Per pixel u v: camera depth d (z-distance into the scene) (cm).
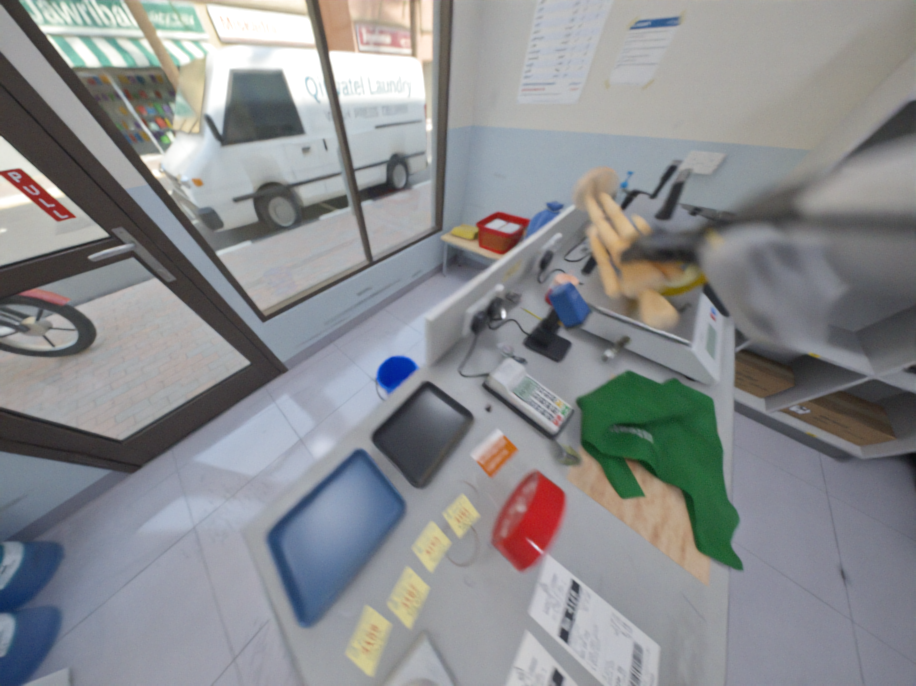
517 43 134.0
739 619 86.2
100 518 112.5
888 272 10.8
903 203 9.8
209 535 107.3
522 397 46.7
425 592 31.7
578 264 88.0
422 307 214.8
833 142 82.7
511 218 195.3
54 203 69.5
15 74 55.2
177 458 130.6
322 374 167.0
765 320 13.9
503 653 28.1
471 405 50.2
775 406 125.1
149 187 80.4
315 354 179.8
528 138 157.3
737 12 88.1
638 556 33.6
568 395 51.2
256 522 37.4
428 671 26.3
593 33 113.9
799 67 86.3
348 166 129.5
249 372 147.5
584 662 27.5
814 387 113.4
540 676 26.9
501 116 160.2
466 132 176.9
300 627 29.9
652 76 109.9
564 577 32.3
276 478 122.6
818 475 116.7
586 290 60.3
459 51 138.2
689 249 19.2
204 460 129.6
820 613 86.3
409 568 33.4
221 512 113.2
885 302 101.9
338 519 37.1
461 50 138.8
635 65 111.3
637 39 106.7
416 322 201.3
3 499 93.0
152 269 91.6
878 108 70.8
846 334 111.0
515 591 31.6
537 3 120.0
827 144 85.6
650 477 40.1
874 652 79.8
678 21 97.3
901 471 116.7
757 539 101.2
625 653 27.8
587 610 30.2
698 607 30.1
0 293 69.5
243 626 88.5
